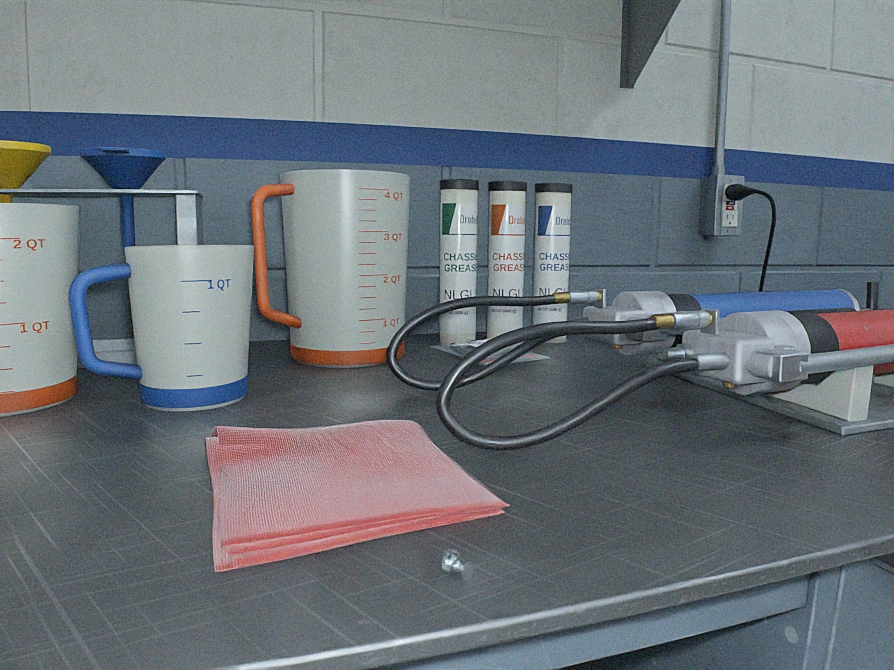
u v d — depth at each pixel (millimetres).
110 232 880
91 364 548
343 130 956
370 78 956
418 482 402
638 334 647
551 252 930
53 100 832
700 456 471
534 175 1062
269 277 960
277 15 902
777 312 541
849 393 528
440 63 985
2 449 464
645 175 1126
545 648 333
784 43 1176
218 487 393
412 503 368
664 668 542
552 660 336
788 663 408
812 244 1271
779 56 1177
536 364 796
